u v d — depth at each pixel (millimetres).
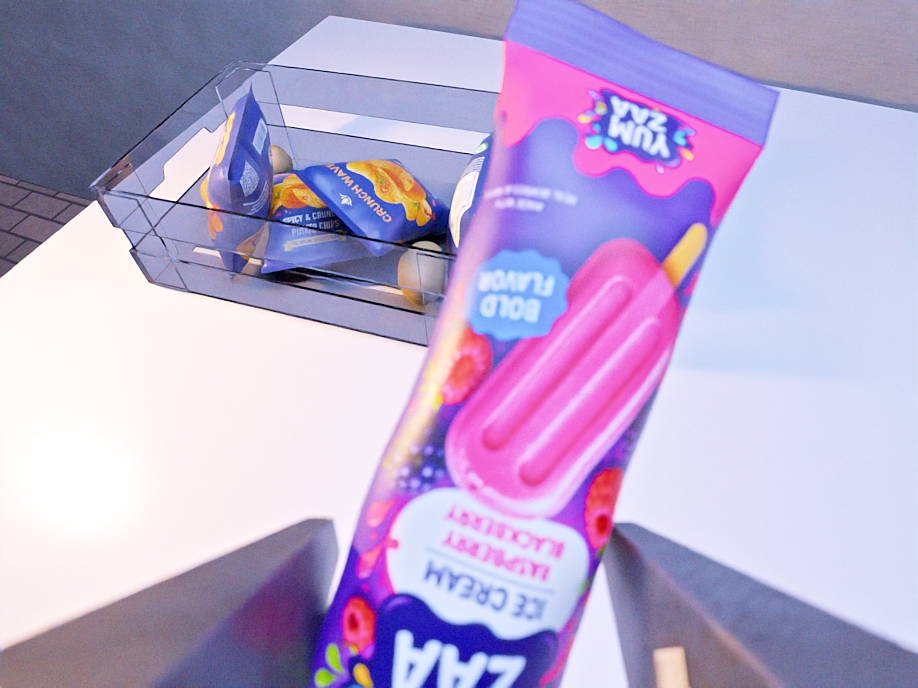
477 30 1020
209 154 655
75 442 425
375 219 447
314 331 486
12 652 51
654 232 102
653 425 421
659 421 423
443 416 97
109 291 522
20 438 428
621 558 99
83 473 409
